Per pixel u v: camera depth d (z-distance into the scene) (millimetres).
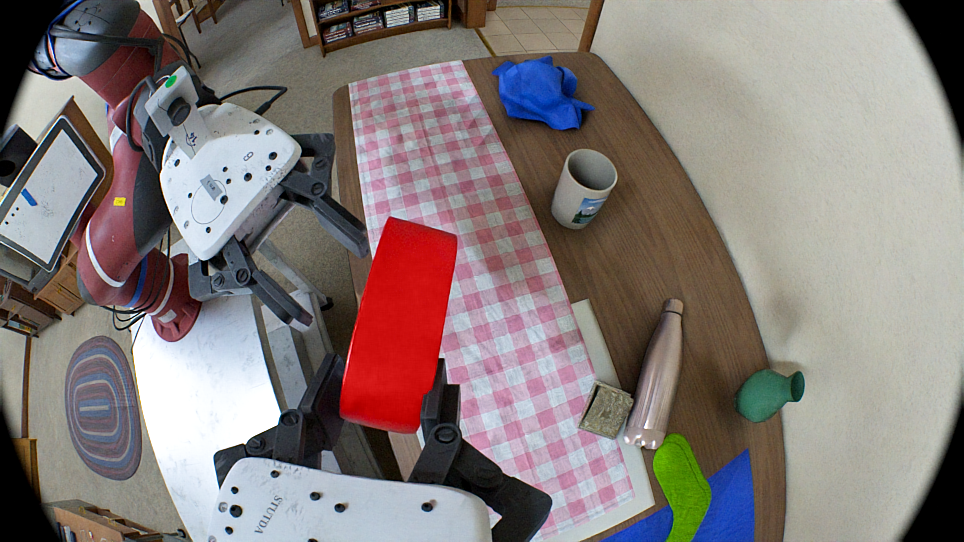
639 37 728
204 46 2234
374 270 159
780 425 526
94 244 237
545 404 548
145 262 433
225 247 181
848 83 206
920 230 132
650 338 596
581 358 578
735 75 495
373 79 800
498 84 812
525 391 555
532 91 746
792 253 499
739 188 612
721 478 492
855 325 328
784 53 333
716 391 561
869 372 271
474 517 92
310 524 80
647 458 516
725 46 478
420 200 673
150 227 314
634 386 564
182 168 174
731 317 618
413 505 94
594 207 592
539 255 643
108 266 266
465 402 544
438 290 165
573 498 489
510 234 655
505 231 657
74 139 147
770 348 596
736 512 456
